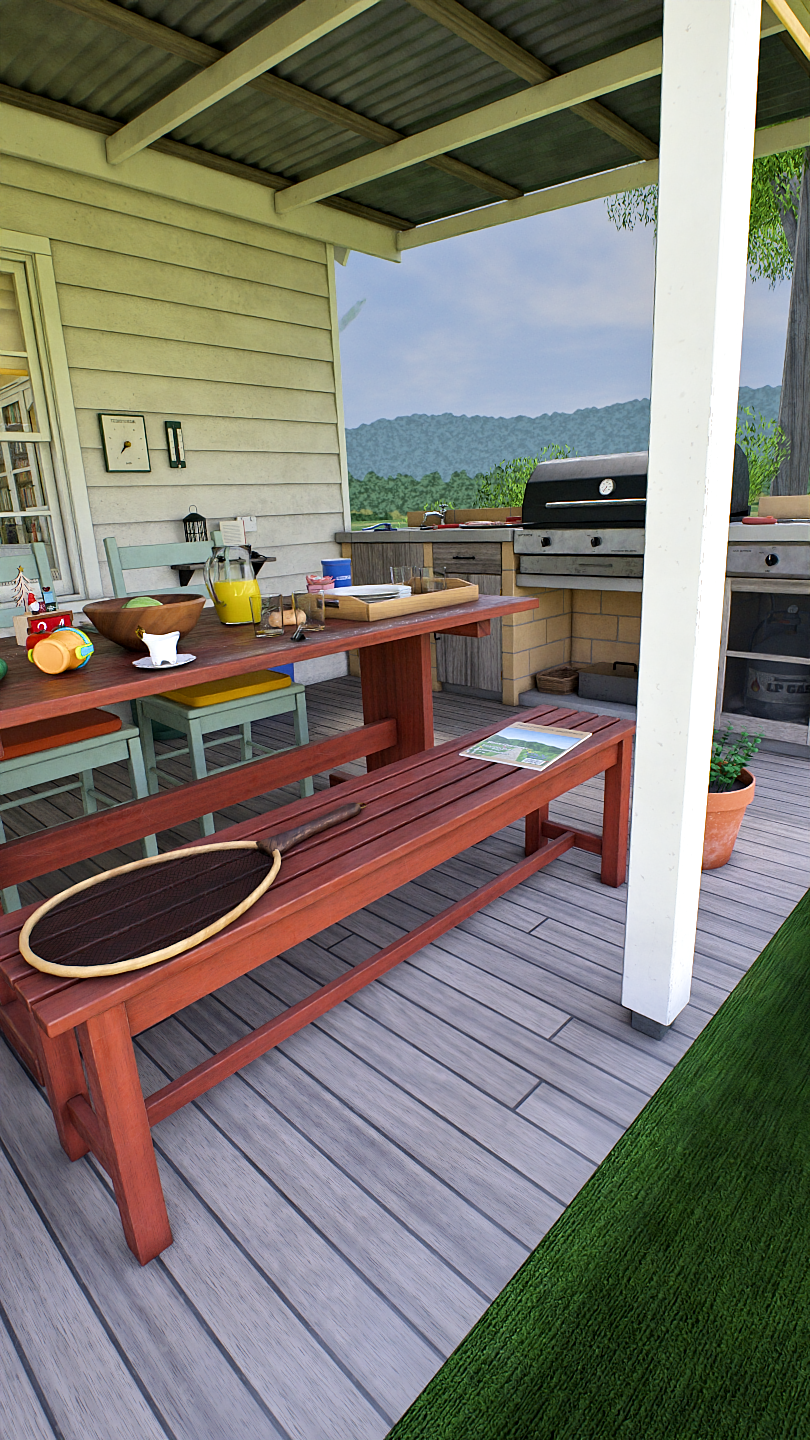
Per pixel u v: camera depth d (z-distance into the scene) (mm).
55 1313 917
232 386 3671
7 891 1779
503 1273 947
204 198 3340
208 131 2997
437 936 1577
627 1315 889
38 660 1287
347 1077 1301
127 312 3222
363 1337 878
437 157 3174
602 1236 992
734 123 919
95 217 3056
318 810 1378
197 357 3502
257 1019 1464
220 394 3625
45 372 3021
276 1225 1028
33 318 2966
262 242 3637
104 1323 904
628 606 3680
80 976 883
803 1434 757
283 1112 1229
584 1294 917
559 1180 1078
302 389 3965
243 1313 911
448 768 1584
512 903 1851
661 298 1020
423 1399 812
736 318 1018
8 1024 1384
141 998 919
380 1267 962
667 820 1213
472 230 3859
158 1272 967
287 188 3514
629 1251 969
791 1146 1114
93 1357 865
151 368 3340
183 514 3583
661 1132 1155
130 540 3415
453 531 3640
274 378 3828
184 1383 835
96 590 3314
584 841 1950
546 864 1877
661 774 1201
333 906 1148
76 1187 1100
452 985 1542
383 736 2287
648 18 2191
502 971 1581
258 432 3821
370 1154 1139
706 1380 814
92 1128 1063
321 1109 1232
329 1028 1429
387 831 1281
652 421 1072
